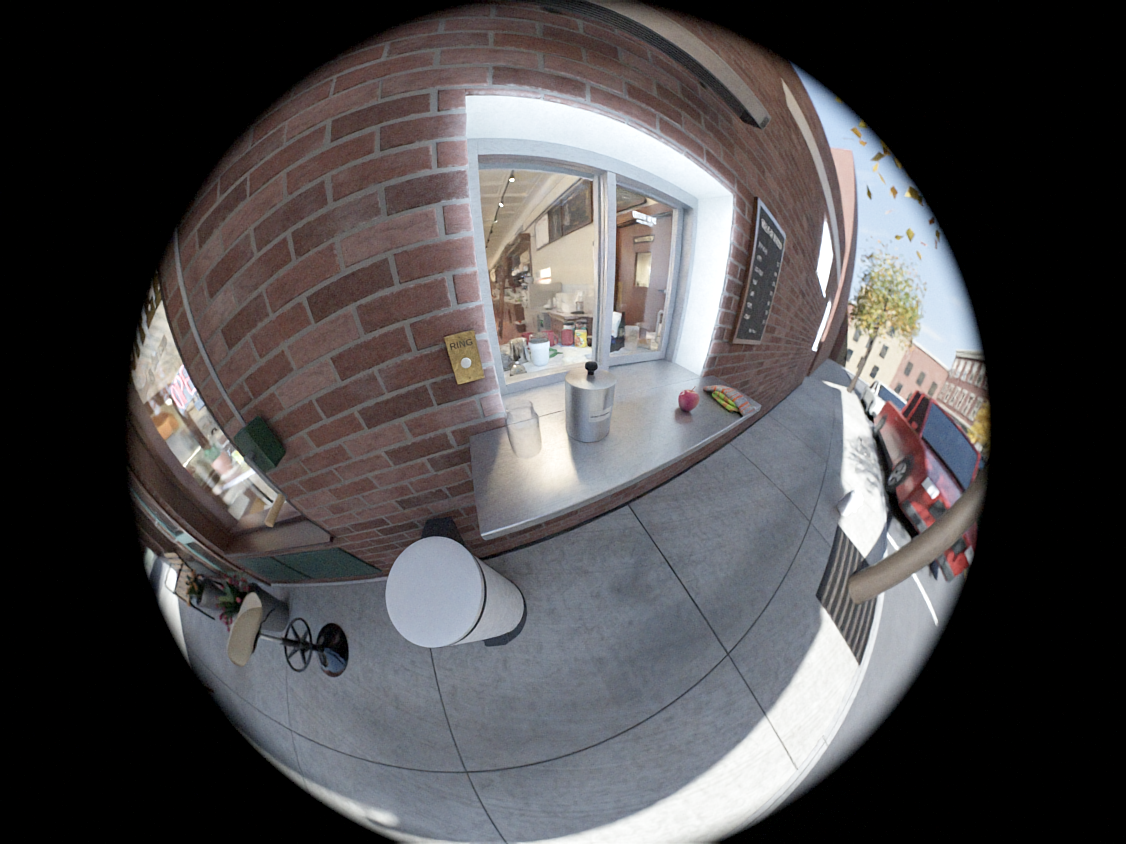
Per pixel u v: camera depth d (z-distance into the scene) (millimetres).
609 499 1217
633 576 972
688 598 810
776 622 501
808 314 1117
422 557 481
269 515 182
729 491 1318
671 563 994
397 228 200
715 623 654
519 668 610
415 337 348
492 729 332
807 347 1794
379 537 656
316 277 164
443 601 390
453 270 301
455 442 552
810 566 642
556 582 982
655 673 534
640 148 224
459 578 448
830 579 478
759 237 394
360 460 439
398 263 242
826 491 1028
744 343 787
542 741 300
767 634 476
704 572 903
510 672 590
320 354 251
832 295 1371
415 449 504
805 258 567
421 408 448
